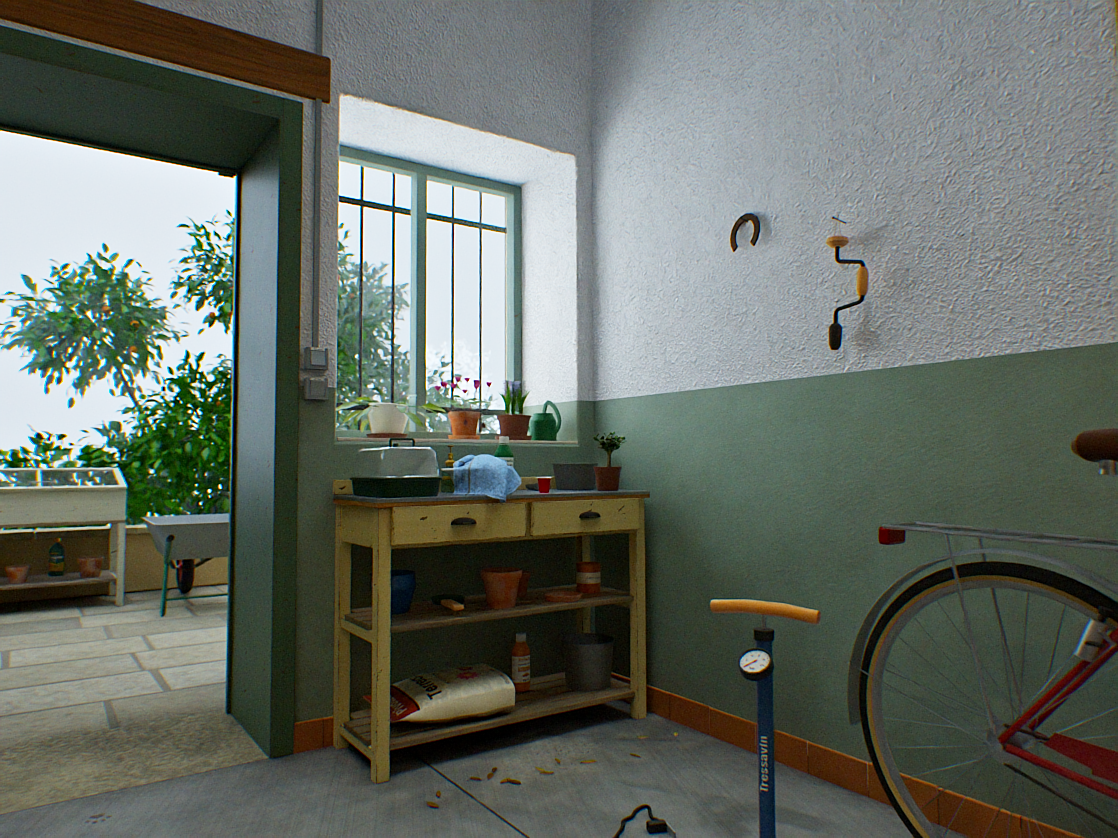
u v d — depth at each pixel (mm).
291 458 2531
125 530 5162
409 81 2845
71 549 5485
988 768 1899
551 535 2637
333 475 2618
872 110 2210
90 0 2268
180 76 2396
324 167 2651
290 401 2538
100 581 5094
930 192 2061
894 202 2146
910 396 2092
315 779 2290
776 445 2458
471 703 2465
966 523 1959
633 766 2379
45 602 5283
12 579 4921
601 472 2838
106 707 2995
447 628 2828
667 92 2926
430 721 2408
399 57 2827
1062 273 1794
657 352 2932
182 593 5638
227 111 2506
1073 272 1775
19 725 2785
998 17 1929
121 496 5158
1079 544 1396
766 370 2500
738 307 2605
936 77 2057
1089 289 1747
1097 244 1737
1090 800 1718
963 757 1949
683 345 2817
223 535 4970
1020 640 1846
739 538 2573
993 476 1908
